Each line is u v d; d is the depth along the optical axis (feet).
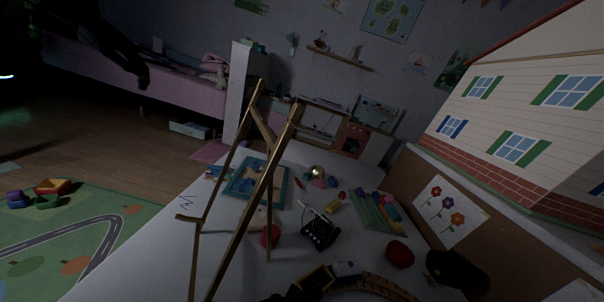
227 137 6.308
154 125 6.018
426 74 7.606
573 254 0.987
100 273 0.828
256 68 6.075
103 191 3.266
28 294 1.920
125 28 7.769
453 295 1.335
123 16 7.567
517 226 1.240
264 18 7.183
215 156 5.464
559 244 1.043
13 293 1.894
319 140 9.417
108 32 0.924
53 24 7.807
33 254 2.215
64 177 3.272
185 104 5.879
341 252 1.366
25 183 2.970
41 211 2.663
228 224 1.275
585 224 1.296
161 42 7.094
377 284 1.178
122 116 5.889
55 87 6.224
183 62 7.681
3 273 1.998
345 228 1.620
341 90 8.187
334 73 7.888
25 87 5.617
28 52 7.479
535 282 1.087
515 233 1.239
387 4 6.657
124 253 0.926
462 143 1.913
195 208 1.309
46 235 2.425
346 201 2.026
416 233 1.896
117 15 7.569
